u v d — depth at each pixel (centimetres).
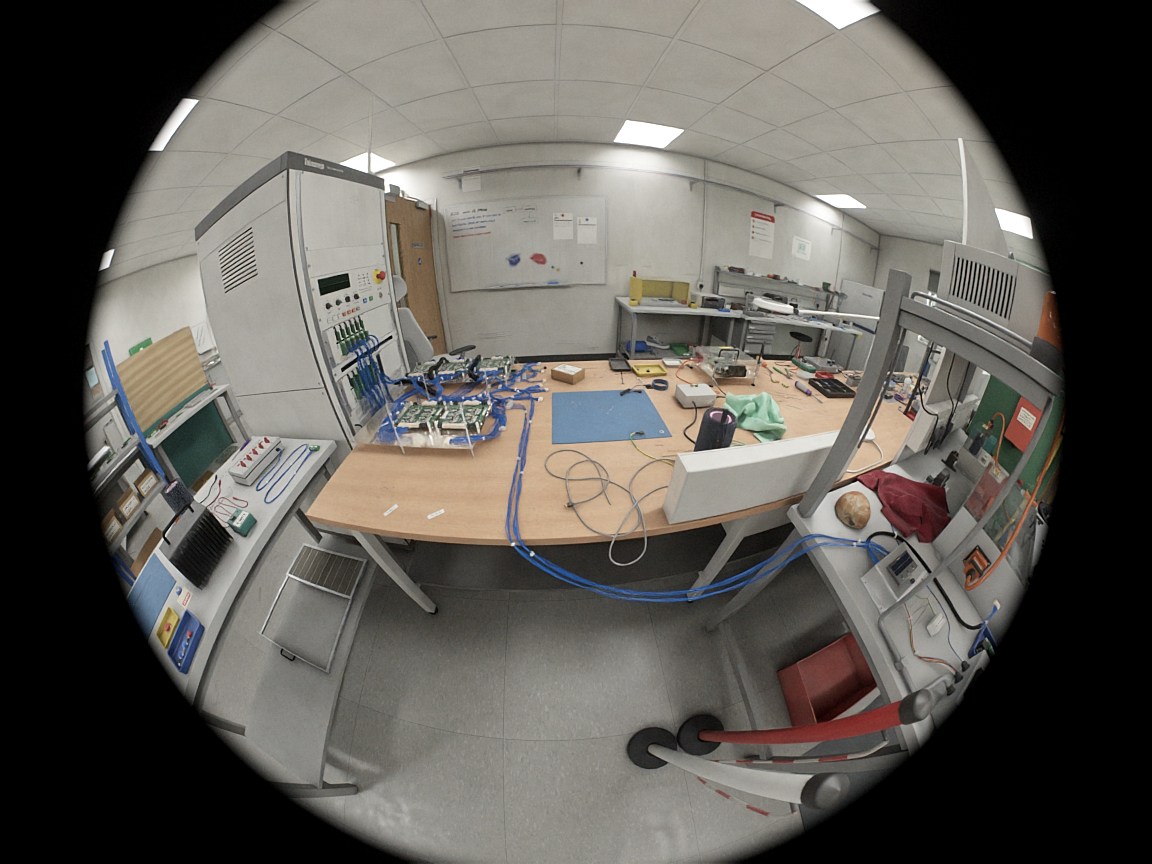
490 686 66.4
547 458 69.5
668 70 89.7
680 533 103.6
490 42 65.1
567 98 134.1
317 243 56.4
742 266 294.8
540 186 244.2
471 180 232.7
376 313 96.3
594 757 42.8
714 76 84.9
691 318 326.7
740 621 84.0
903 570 23.2
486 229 260.9
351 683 51.3
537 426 82.5
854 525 39.7
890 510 39.7
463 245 266.5
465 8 36.8
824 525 43.5
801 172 183.8
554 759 42.2
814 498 44.3
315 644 48.1
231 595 20.7
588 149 225.9
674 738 44.8
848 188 166.3
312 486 62.3
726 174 237.7
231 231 36.0
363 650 66.5
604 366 122.8
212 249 35.4
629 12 45.9
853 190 164.3
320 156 122.5
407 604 92.0
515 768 37.8
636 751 42.1
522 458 69.1
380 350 101.0
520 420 85.4
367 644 69.6
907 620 16.8
